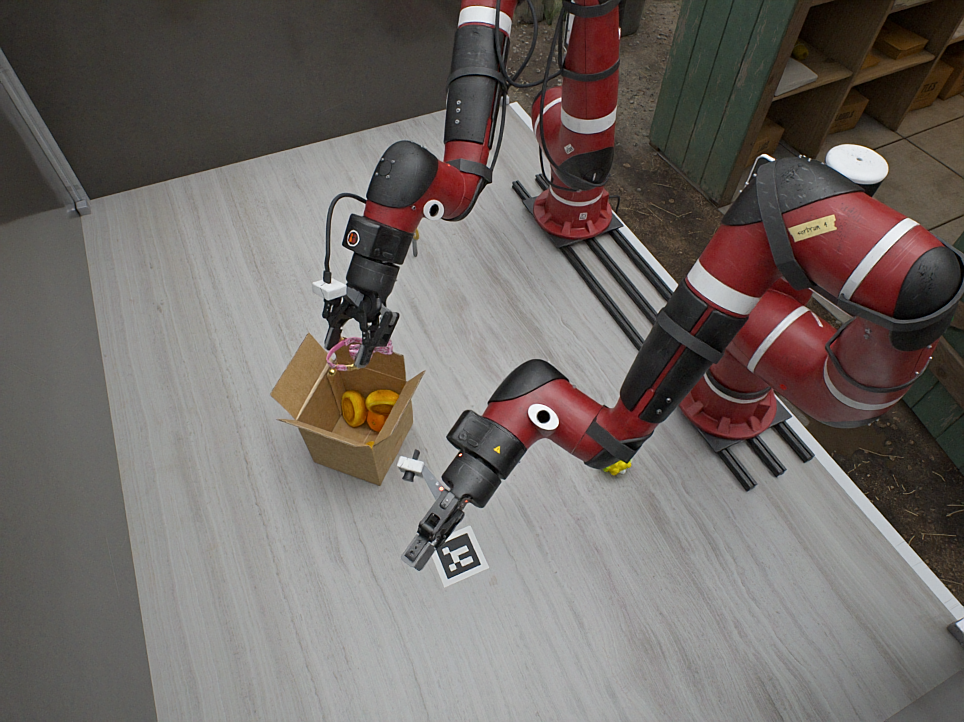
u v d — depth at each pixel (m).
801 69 2.714
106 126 1.664
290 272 1.633
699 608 1.153
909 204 2.964
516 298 1.592
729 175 2.775
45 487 0.942
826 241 0.675
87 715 0.824
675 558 1.207
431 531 0.834
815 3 2.293
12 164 1.333
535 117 1.430
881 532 1.247
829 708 1.060
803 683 1.082
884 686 1.081
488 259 1.672
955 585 1.923
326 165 1.894
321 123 1.921
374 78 1.890
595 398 1.419
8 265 1.112
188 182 1.838
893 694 1.074
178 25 1.567
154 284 1.601
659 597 1.163
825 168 0.699
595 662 1.097
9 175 1.289
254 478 1.291
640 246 1.714
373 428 1.324
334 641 1.110
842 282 0.677
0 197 1.194
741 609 1.153
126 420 1.367
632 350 1.500
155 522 1.233
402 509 1.257
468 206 1.073
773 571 1.195
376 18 1.764
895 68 2.924
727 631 1.130
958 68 3.358
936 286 0.629
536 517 1.251
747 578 1.186
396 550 1.208
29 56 1.480
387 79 1.911
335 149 1.941
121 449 1.325
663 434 1.367
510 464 0.914
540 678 1.081
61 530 0.943
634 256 1.658
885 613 1.153
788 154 3.177
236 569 1.182
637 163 3.125
